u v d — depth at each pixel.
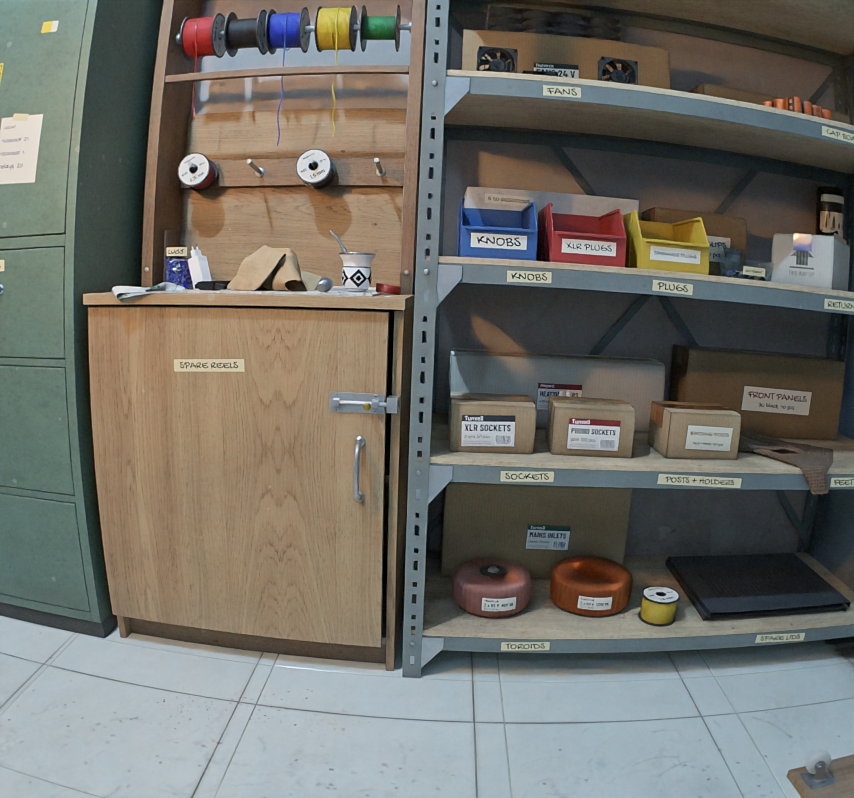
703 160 1.654
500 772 1.110
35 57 1.198
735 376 1.601
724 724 1.221
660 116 1.373
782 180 1.668
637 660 1.505
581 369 1.617
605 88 1.204
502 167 1.695
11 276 1.287
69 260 1.278
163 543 1.392
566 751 1.170
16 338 1.311
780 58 1.602
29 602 1.429
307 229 1.710
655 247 1.279
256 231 1.714
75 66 1.202
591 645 1.409
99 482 1.373
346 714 1.275
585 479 1.342
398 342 1.321
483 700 1.349
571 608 1.493
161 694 1.265
